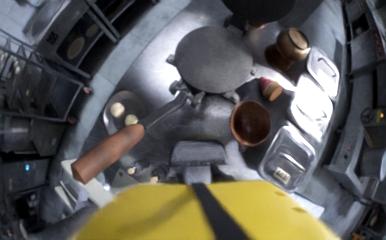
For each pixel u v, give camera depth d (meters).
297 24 1.058
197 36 0.381
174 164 0.322
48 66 0.856
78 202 0.239
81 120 1.295
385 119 0.484
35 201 1.009
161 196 0.063
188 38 0.381
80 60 1.040
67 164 0.260
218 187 0.076
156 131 0.417
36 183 0.962
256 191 0.064
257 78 0.424
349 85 1.265
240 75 0.368
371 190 0.593
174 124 0.417
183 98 0.337
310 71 0.356
